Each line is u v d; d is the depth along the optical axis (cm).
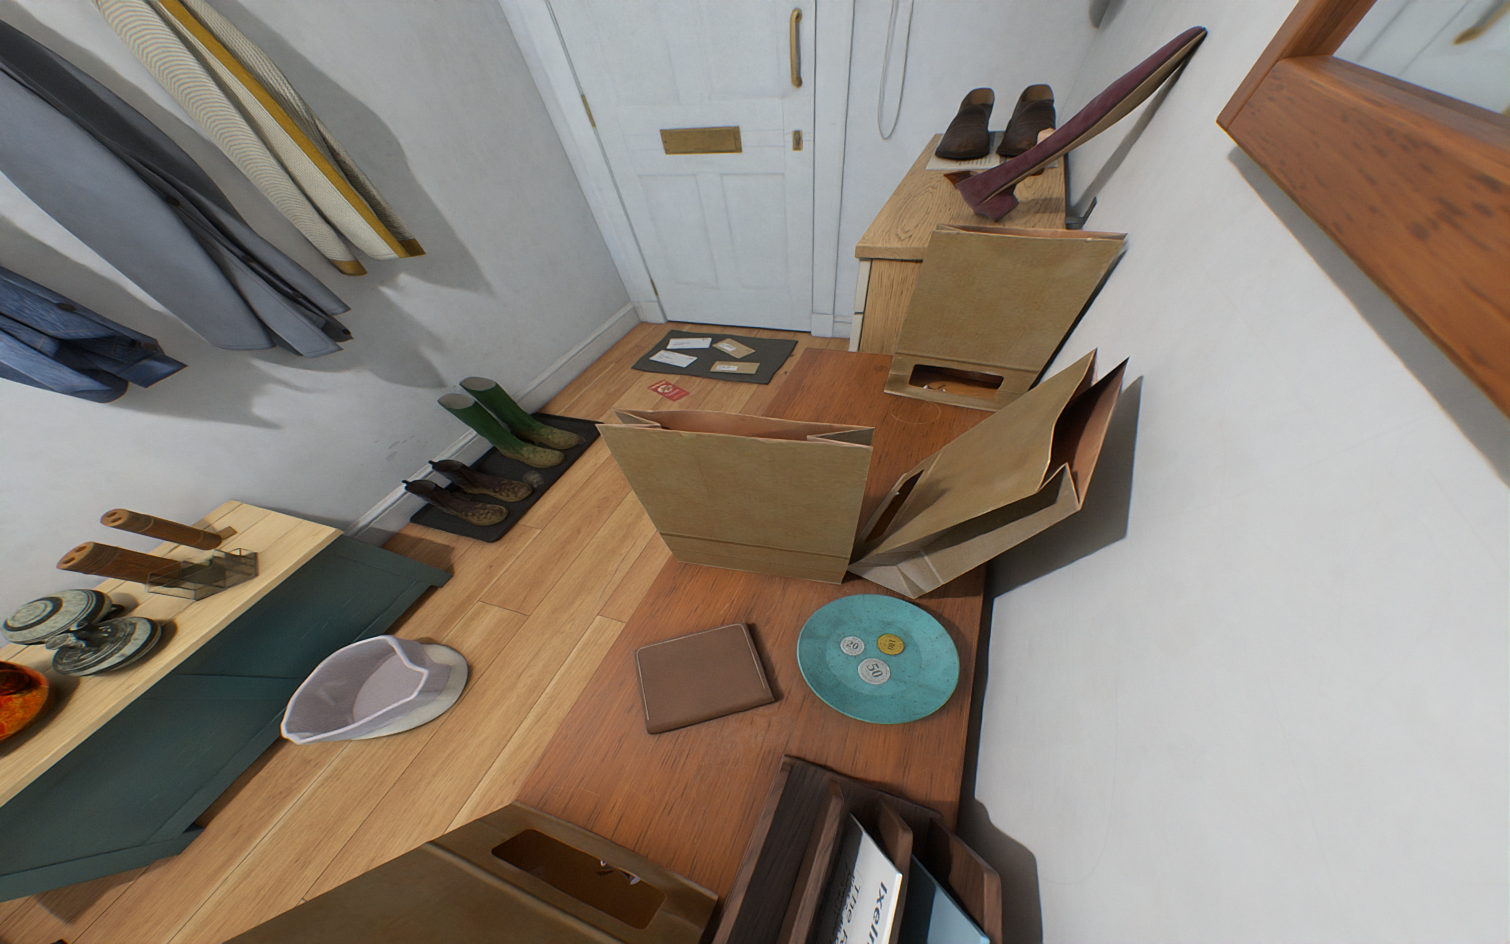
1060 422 33.2
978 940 18.7
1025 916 23.3
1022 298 46.3
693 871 30.4
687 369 205.9
